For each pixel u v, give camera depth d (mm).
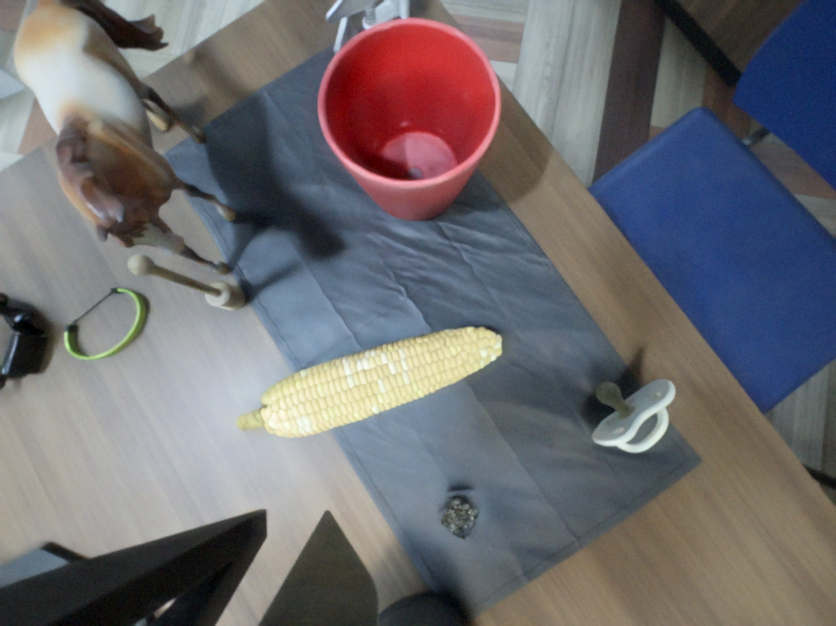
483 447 297
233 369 316
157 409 316
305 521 299
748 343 552
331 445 305
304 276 320
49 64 213
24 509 312
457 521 283
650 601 280
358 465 301
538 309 307
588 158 1267
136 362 321
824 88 473
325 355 312
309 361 312
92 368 323
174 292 326
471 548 290
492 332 287
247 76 345
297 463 305
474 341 273
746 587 277
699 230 574
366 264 319
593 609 281
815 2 424
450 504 283
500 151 324
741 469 286
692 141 589
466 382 304
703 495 286
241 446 308
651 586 281
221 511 304
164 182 235
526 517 290
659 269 570
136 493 309
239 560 114
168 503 307
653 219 579
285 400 265
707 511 284
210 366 317
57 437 318
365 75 257
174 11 1414
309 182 329
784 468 285
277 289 321
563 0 1335
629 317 303
